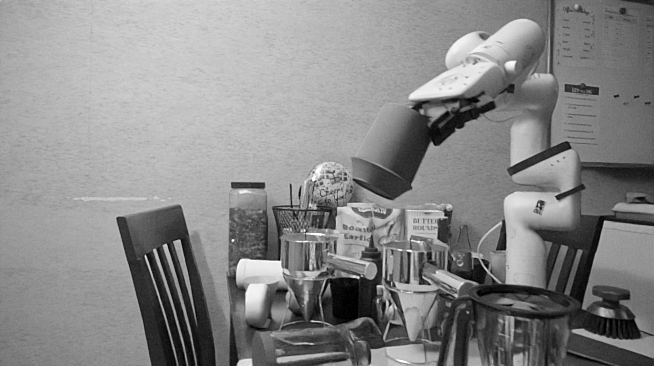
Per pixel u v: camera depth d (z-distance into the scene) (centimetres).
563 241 138.9
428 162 175.9
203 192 152.4
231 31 153.7
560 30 190.1
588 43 194.4
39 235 139.0
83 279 142.7
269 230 159.0
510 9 184.7
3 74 135.3
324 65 163.2
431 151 176.2
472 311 61.5
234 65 154.3
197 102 151.2
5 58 135.4
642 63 203.2
